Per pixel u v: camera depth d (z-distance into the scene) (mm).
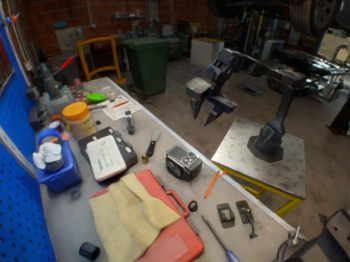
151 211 441
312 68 2712
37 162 426
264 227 496
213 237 471
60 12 2621
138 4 3681
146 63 2453
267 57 5953
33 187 482
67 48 3101
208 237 471
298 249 408
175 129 2270
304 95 3367
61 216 471
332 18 1362
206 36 5966
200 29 5572
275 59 6540
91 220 479
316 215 1348
